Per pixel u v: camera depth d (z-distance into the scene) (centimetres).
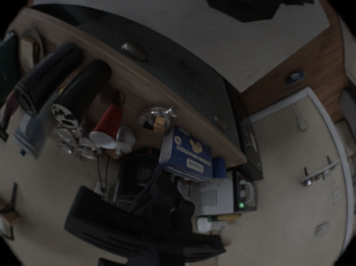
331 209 35.0
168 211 9.9
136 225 6.9
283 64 84.8
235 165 63.6
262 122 133.6
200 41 26.8
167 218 9.1
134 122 41.9
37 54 15.2
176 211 10.5
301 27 13.6
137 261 6.6
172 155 35.4
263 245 69.3
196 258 9.2
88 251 35.5
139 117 36.3
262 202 95.4
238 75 33.3
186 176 42.7
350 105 51.3
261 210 91.9
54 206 35.2
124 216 6.8
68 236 32.7
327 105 98.5
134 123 42.3
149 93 32.0
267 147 117.3
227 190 66.2
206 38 25.9
